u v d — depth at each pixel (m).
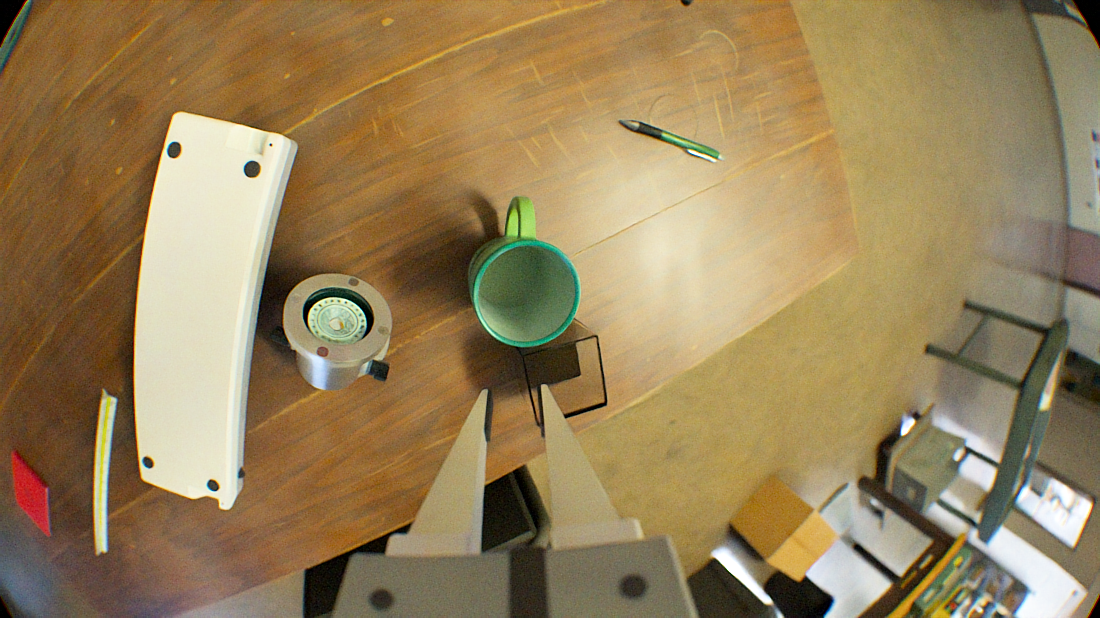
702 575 1.849
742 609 1.575
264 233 0.307
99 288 0.320
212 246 0.281
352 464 0.459
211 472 0.323
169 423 0.301
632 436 1.527
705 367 1.535
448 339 0.453
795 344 1.646
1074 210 2.804
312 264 0.393
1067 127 2.350
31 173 0.241
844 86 1.396
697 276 0.515
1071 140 2.375
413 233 0.414
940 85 1.579
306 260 0.391
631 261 0.486
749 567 2.038
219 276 0.288
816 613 1.960
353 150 0.376
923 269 1.833
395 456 0.471
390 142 0.384
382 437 0.461
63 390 0.322
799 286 0.569
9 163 0.213
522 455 0.516
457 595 0.090
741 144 0.484
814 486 1.993
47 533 0.321
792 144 0.505
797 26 0.460
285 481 0.441
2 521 0.737
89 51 0.233
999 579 3.260
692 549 1.827
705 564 1.899
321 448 0.444
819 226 0.553
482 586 0.093
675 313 0.520
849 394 1.865
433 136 0.393
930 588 1.330
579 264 0.470
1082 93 1.701
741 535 1.912
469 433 0.177
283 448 0.431
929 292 1.904
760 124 0.484
